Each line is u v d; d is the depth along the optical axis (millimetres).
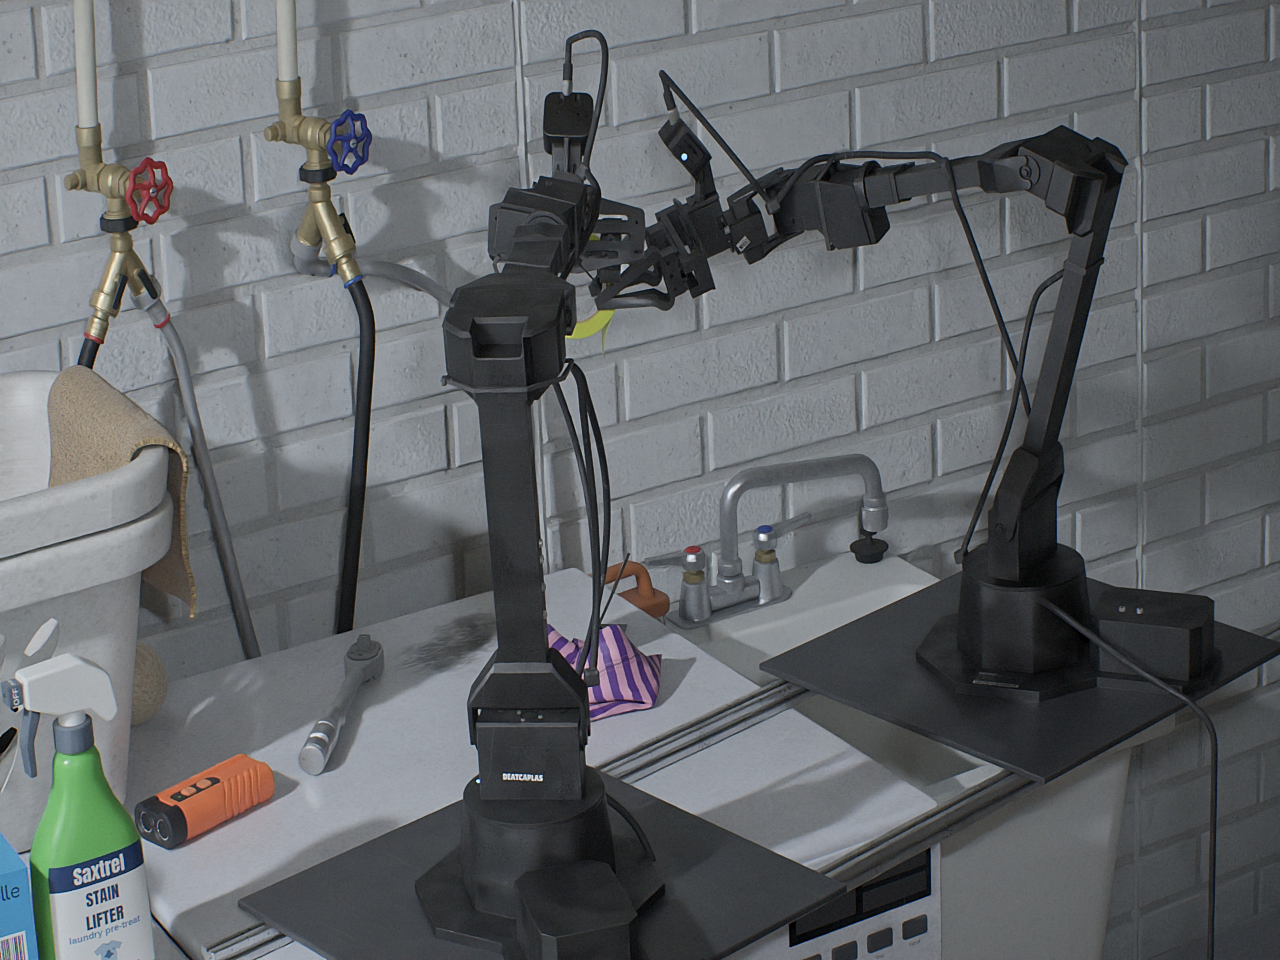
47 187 3137
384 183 3344
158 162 3034
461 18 3345
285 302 3306
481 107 3382
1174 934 4232
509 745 2542
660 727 2959
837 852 2727
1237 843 4260
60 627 2710
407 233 3367
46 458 2958
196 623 3335
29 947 2464
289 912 2584
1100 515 3990
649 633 3172
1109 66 3841
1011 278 3828
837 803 2787
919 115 3699
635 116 3489
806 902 2553
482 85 3382
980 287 3805
